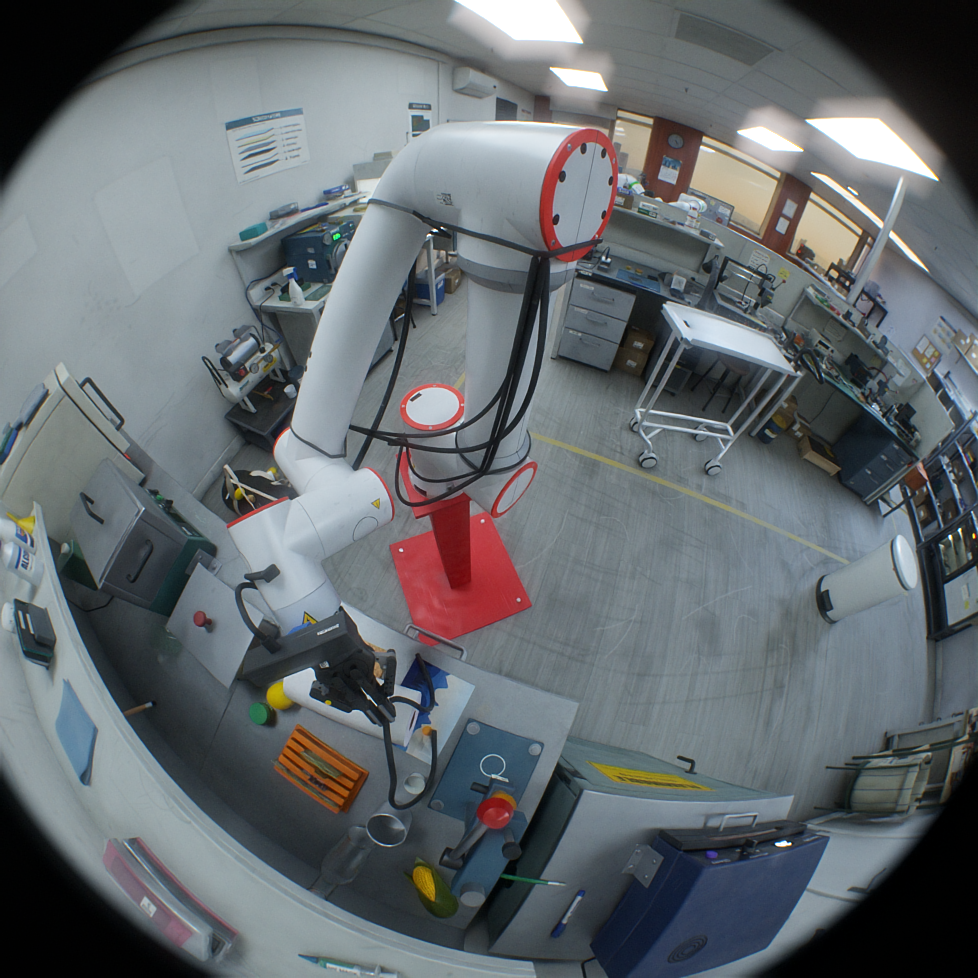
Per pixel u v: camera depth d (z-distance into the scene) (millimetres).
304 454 367
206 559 597
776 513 1711
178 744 364
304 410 343
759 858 141
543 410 2093
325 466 366
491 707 508
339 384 335
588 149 147
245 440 1835
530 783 425
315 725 461
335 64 814
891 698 777
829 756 753
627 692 1197
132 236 626
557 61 1390
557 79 2016
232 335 1497
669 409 2175
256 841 267
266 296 1541
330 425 360
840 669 1064
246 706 457
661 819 322
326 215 1526
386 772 427
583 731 1111
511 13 573
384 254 270
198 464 1565
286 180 1238
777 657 1201
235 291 1375
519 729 485
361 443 1904
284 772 377
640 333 2152
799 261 3144
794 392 2047
